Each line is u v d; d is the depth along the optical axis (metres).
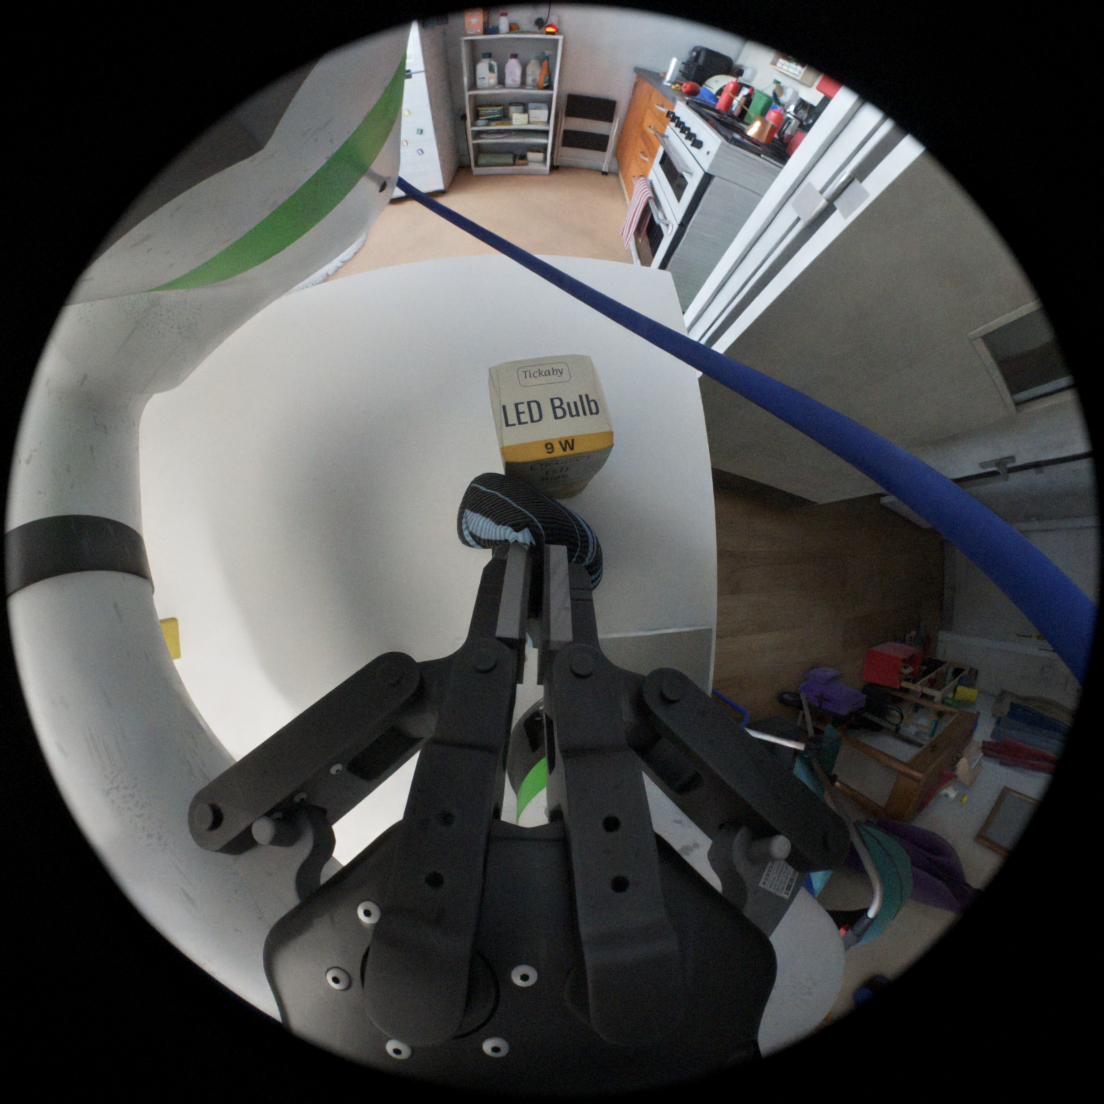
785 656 1.228
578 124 0.866
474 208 1.164
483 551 0.256
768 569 1.227
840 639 1.271
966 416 0.249
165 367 0.060
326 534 0.244
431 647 0.250
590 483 0.266
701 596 0.272
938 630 1.426
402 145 0.690
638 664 0.252
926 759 0.515
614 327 0.274
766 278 0.304
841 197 0.115
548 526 0.099
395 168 0.062
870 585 1.307
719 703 1.189
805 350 0.358
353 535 0.246
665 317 0.280
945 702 0.825
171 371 0.066
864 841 0.294
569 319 0.270
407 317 0.255
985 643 0.924
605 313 0.080
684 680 0.058
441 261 0.260
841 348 0.313
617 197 1.253
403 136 0.631
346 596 0.244
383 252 1.110
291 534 0.240
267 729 0.227
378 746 0.056
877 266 0.152
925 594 1.395
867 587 1.303
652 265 0.944
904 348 0.235
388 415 0.252
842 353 0.322
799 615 1.241
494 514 0.100
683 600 0.270
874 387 0.351
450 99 0.564
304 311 0.243
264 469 0.237
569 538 0.109
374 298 0.252
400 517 0.251
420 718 0.053
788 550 1.242
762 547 1.227
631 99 0.608
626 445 0.270
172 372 0.067
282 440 0.240
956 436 0.312
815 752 0.669
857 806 0.694
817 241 0.180
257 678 0.229
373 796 0.237
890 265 0.138
